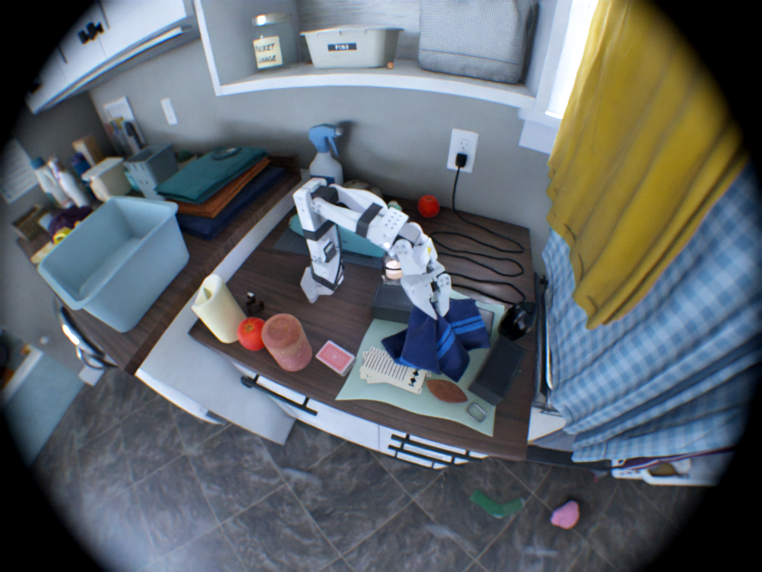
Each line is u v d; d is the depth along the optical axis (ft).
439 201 2.562
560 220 0.979
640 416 0.600
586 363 0.986
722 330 0.365
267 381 2.128
